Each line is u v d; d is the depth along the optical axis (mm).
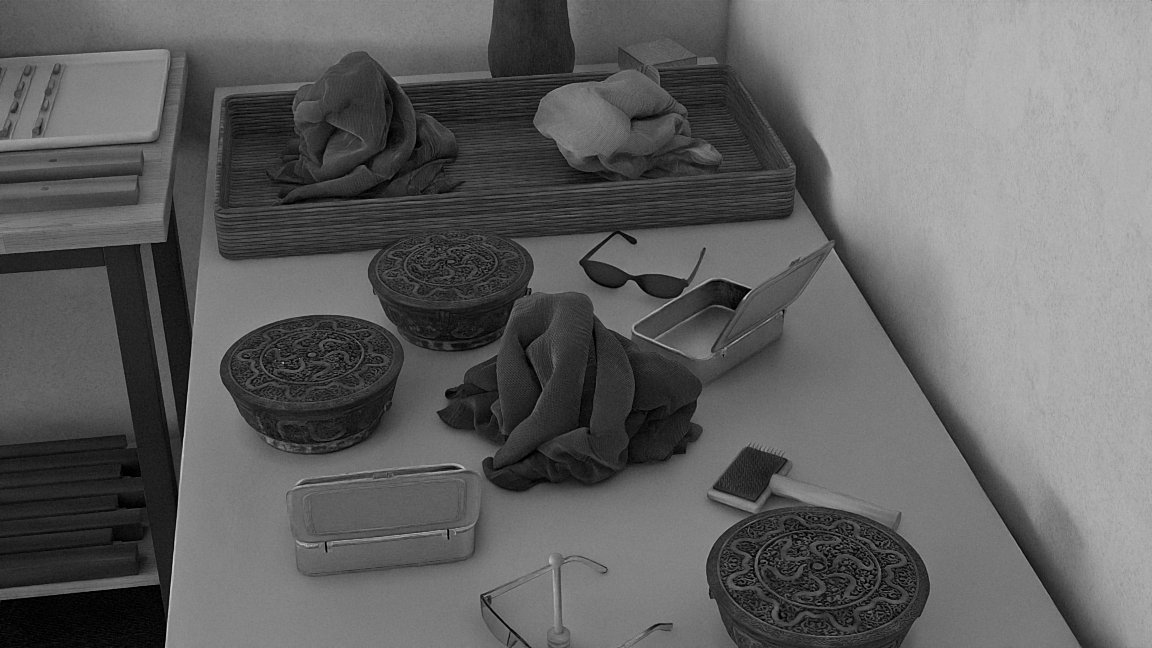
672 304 1895
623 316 1940
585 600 1498
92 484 2633
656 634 1458
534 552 1558
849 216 2096
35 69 2451
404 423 1747
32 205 2044
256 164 2290
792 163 2140
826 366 1843
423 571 1535
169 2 2503
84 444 2730
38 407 2815
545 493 1639
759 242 2101
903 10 1835
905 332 1918
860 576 1403
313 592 1509
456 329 1839
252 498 1634
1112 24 1345
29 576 2463
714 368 1805
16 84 2401
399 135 2212
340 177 2161
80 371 2793
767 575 1496
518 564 1543
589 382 1643
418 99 2390
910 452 1698
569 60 2460
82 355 2779
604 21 2627
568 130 2170
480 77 2585
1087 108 1403
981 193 1653
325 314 1947
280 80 2592
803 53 2242
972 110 1659
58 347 2764
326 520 1465
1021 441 1604
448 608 1489
